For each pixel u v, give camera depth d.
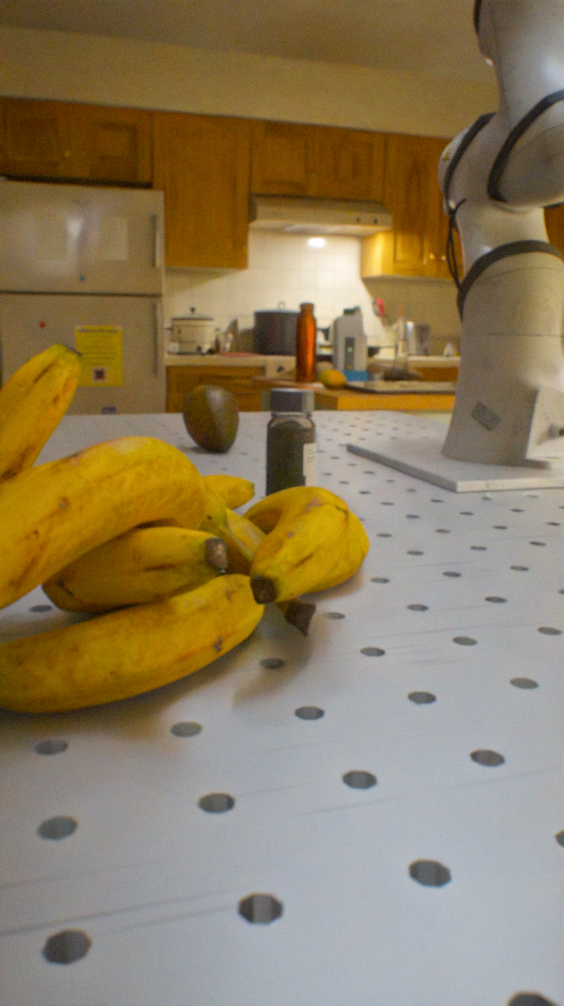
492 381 0.875
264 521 0.468
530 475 0.813
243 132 4.098
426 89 4.303
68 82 3.788
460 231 0.902
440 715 0.322
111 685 0.312
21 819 0.248
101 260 3.624
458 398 0.918
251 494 0.664
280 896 0.216
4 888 0.217
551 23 0.788
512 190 0.834
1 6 3.428
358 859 0.233
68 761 0.283
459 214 0.901
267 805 0.259
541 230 0.907
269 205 4.100
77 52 3.771
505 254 0.850
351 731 0.308
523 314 0.853
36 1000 0.180
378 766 0.283
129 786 0.268
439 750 0.295
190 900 0.214
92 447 0.325
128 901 0.213
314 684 0.349
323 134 4.219
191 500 0.369
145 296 3.807
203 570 0.317
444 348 4.993
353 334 2.635
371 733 0.307
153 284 3.713
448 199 0.944
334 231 4.572
